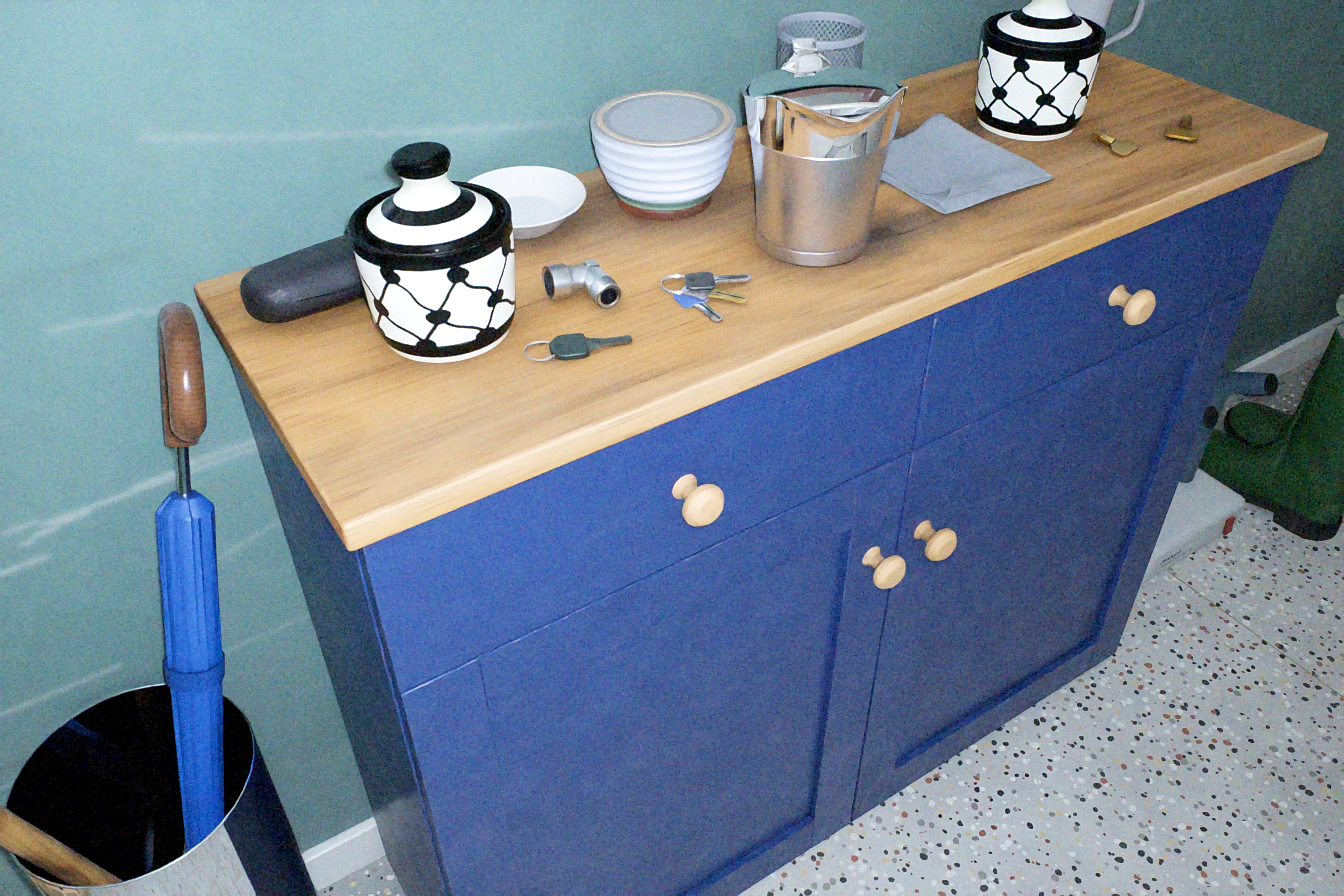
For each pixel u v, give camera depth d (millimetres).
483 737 856
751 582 962
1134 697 1583
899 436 954
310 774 1267
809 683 1118
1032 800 1457
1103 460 1218
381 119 899
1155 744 1522
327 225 922
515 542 760
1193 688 1595
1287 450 1806
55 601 969
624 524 814
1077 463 1187
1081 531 1286
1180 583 1753
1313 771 1487
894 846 1408
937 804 1454
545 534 772
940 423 979
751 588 967
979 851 1401
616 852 1083
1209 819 1433
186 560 909
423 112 916
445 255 717
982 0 1202
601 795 1012
